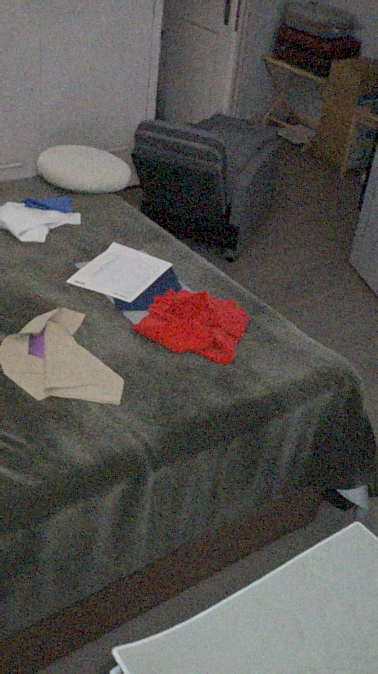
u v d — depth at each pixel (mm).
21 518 1514
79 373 1864
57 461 1613
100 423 1729
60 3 3525
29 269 2268
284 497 2159
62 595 1716
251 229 3811
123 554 1780
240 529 2099
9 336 1933
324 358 2034
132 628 1981
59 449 1642
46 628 1776
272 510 2156
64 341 1962
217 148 3133
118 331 2046
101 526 1672
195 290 2267
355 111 4523
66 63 3698
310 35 4855
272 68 5215
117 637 1955
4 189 2708
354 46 4860
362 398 2057
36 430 1687
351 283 3660
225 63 4014
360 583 902
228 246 3635
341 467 2099
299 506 2246
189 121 4404
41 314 2074
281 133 5319
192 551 2002
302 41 4872
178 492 1791
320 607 869
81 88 3816
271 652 814
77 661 1888
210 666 791
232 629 832
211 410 1805
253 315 2180
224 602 860
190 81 4299
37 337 1978
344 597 884
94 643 1934
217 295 2255
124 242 2475
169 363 1949
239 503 1992
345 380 2009
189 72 4284
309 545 2276
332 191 4597
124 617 1966
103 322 2074
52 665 1872
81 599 1760
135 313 2120
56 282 2224
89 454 1643
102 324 2066
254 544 2197
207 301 2084
